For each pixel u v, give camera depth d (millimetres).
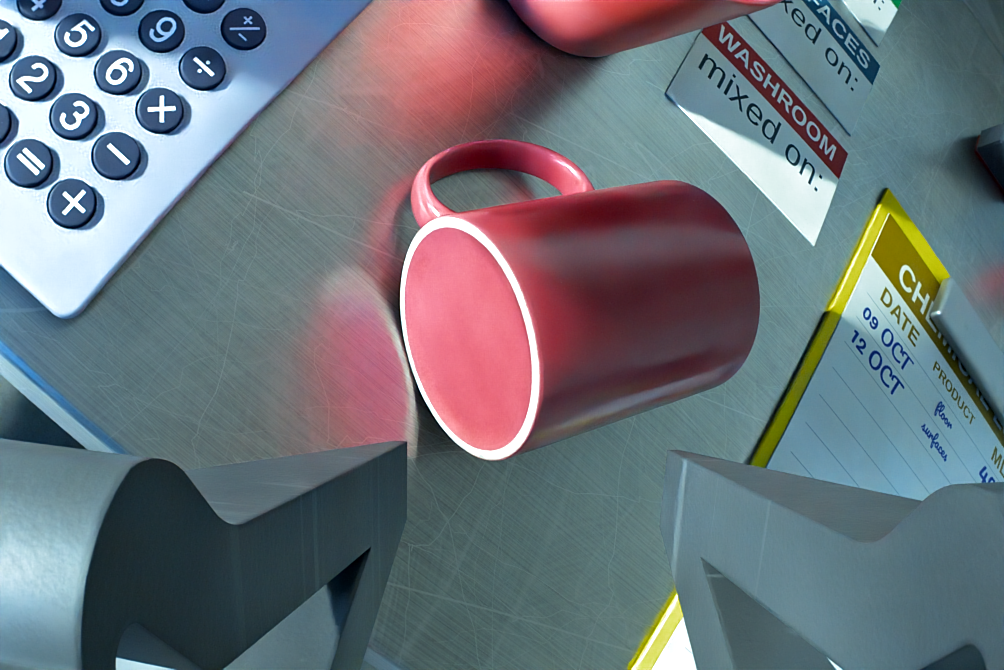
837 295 478
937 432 505
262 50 326
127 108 300
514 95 398
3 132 277
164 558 53
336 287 344
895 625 58
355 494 95
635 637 385
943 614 52
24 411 906
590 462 387
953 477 508
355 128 358
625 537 390
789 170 477
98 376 296
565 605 371
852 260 492
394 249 359
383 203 359
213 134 314
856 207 504
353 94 360
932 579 54
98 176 293
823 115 503
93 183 292
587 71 421
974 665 55
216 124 315
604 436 393
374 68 366
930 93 570
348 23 341
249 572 67
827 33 519
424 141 373
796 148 484
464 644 346
